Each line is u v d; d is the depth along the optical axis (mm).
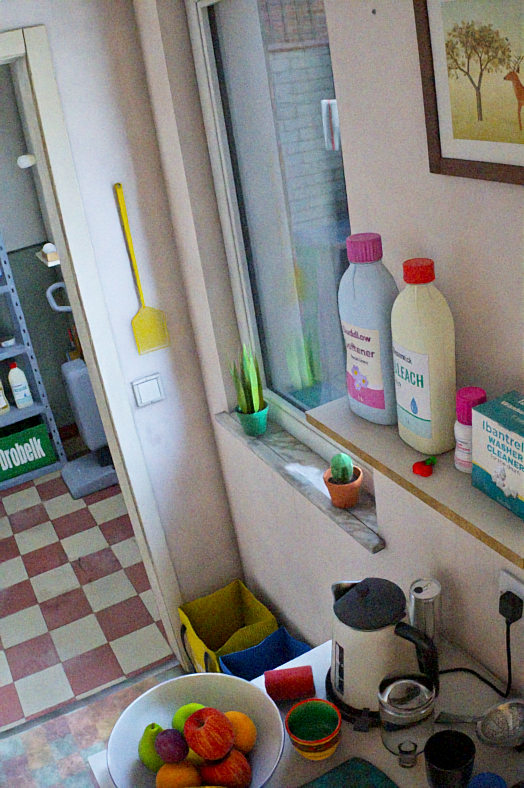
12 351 3529
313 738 1087
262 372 1878
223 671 1984
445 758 986
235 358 1913
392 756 1047
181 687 1149
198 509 2214
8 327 3821
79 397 3447
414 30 828
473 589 1141
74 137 1659
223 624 2311
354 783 990
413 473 899
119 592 2866
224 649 2043
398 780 1003
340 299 992
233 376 1778
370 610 1063
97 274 1797
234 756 990
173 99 1592
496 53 707
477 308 916
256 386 1786
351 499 1471
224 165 1635
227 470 2152
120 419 1966
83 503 3529
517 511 782
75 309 1893
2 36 1477
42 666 2511
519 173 741
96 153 1700
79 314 1861
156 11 1500
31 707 2323
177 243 1879
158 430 2051
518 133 726
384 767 1030
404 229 998
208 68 1536
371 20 891
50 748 2147
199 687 1152
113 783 1059
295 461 1684
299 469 1649
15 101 3429
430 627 1186
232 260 1765
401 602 1073
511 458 765
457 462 884
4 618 2784
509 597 1014
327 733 1093
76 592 2896
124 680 2411
